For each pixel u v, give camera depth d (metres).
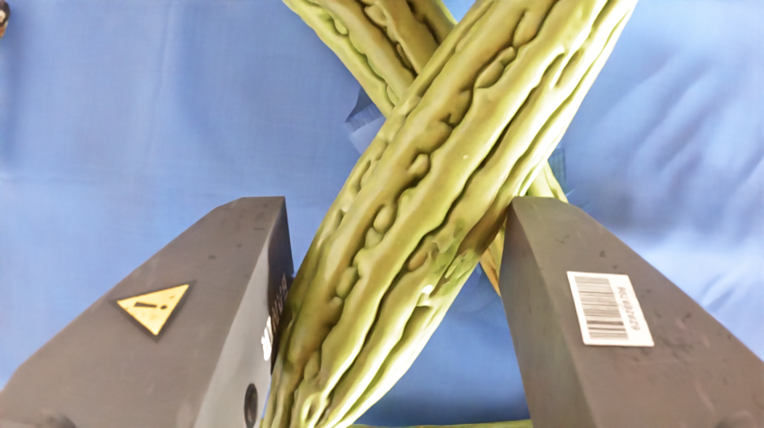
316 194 0.164
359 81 0.151
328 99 0.168
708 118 0.168
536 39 0.103
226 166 0.165
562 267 0.086
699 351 0.065
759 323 0.178
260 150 0.168
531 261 0.091
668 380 0.061
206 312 0.077
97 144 0.169
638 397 0.059
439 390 0.172
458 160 0.100
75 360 0.066
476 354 0.174
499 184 0.103
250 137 0.168
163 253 0.092
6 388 0.060
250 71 0.166
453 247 0.101
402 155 0.103
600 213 0.169
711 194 0.171
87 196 0.170
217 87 0.167
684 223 0.167
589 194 0.171
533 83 0.102
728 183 0.171
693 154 0.170
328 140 0.169
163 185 0.163
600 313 0.074
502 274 0.117
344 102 0.168
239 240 0.096
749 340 0.179
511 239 0.108
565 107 0.107
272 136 0.169
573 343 0.069
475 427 0.165
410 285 0.097
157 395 0.061
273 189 0.164
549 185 0.148
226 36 0.165
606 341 0.068
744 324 0.178
